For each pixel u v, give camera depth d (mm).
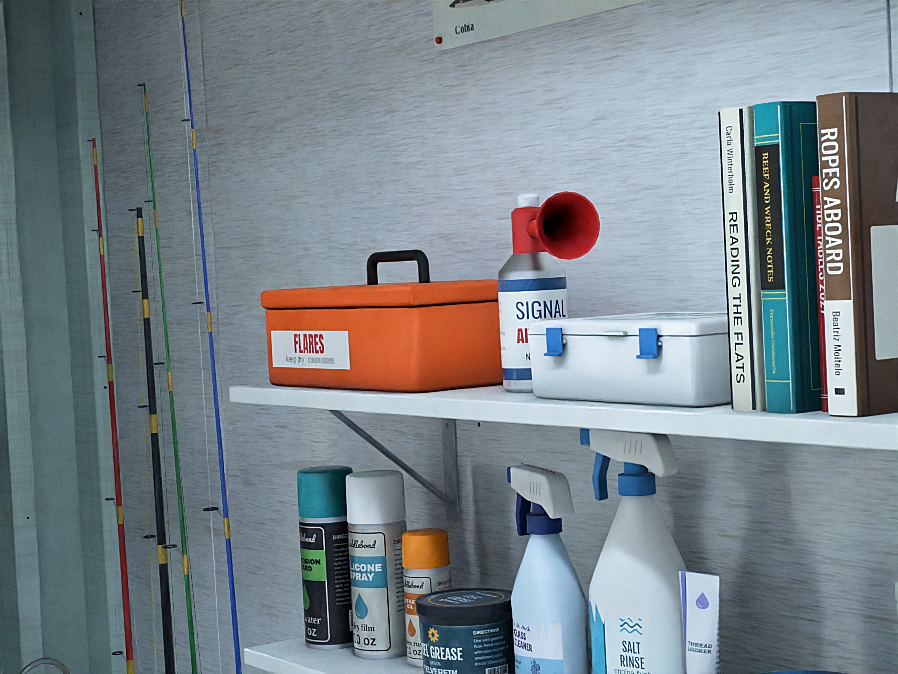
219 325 2488
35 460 2793
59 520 2817
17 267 2682
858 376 1285
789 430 1309
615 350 1505
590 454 1843
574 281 1845
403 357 1755
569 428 1868
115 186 2734
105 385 2766
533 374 1607
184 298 2570
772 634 1646
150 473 2700
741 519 1668
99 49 2747
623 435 1610
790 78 1581
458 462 2037
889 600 1528
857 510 1551
